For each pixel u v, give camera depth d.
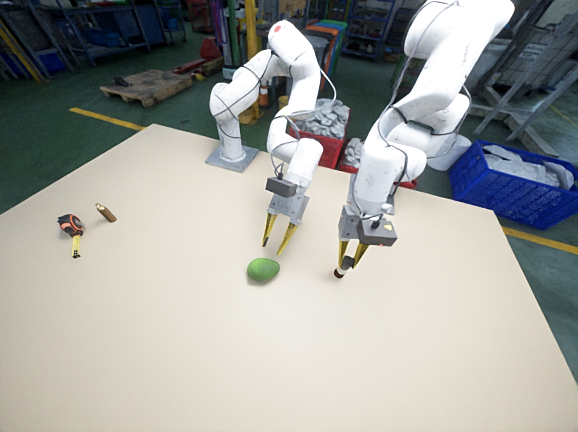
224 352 0.497
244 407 0.437
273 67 0.710
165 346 0.496
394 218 0.825
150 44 4.889
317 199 0.864
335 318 0.565
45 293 0.553
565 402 0.482
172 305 0.556
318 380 0.475
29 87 3.151
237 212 0.786
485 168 1.827
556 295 1.537
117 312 0.536
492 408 0.466
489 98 4.055
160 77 3.448
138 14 4.468
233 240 0.704
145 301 0.558
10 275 0.576
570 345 1.317
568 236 1.940
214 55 4.383
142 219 0.733
